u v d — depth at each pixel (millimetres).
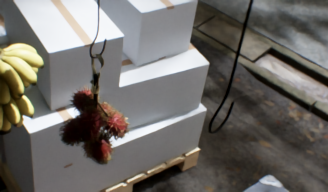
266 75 3531
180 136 2581
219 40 3790
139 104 2307
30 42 1983
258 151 3000
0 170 2621
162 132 2453
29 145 1948
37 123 1924
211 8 4134
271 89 3492
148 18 2129
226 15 4086
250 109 3295
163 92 2341
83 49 1869
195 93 2477
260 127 3170
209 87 3421
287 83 3495
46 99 2007
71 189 2296
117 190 2508
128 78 2209
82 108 888
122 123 882
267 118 3246
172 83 2331
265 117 3251
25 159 2078
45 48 1815
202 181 2762
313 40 3937
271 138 3101
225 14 4088
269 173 2874
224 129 3112
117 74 2057
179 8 2207
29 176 2140
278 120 3245
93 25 1965
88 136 838
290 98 3432
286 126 3209
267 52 3848
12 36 2236
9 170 2479
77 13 2017
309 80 3631
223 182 2776
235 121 3183
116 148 2304
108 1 2316
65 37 1877
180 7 2207
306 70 3674
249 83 3514
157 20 2171
